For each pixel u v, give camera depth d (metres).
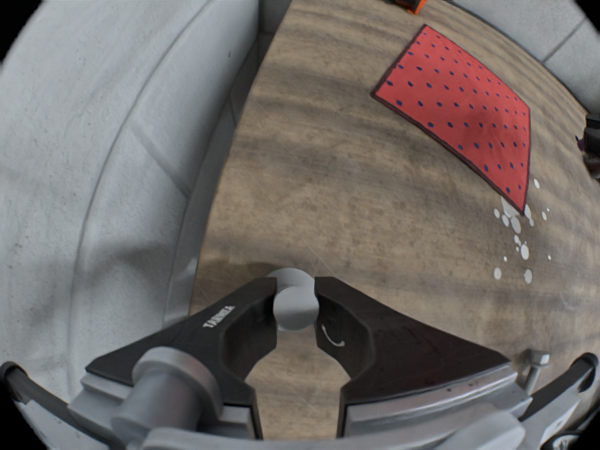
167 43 0.181
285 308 0.087
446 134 0.197
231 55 0.362
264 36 0.478
